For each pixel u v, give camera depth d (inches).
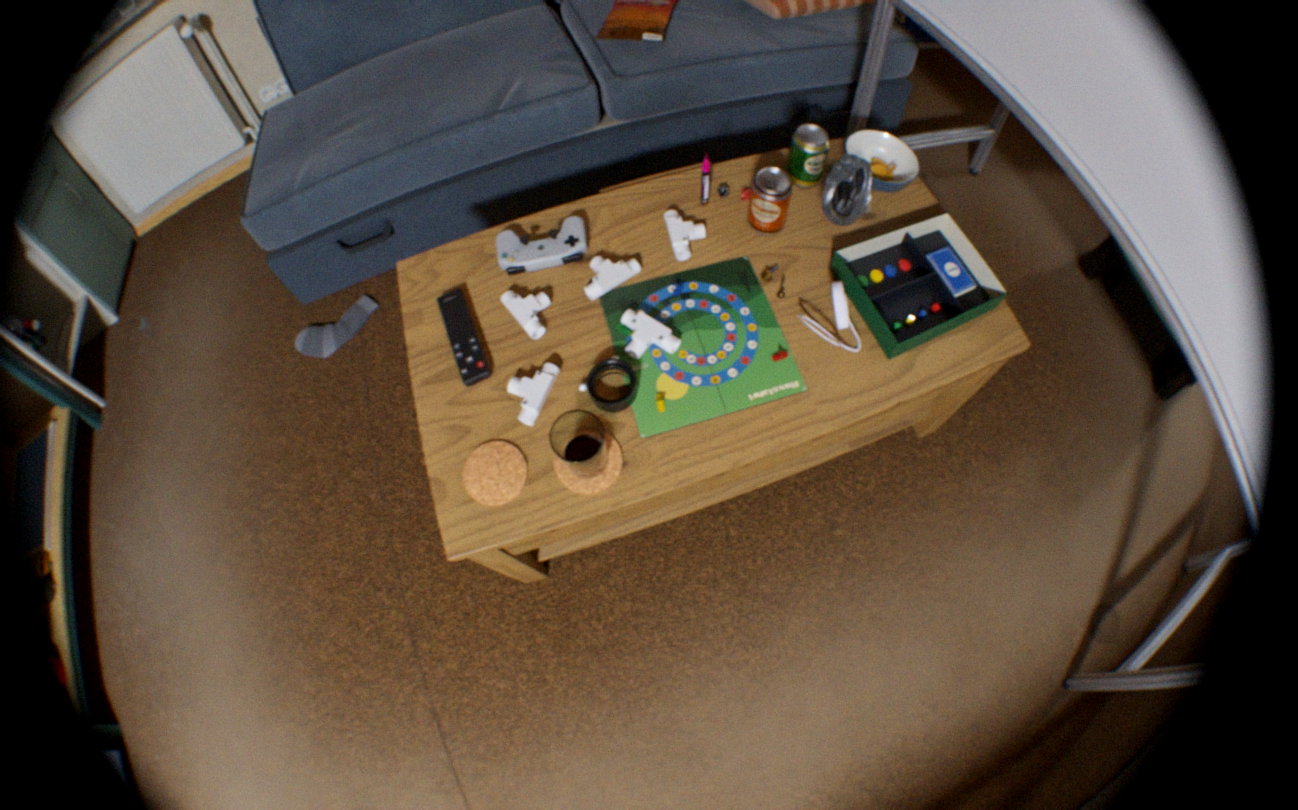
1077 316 52.22
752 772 37.54
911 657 40.21
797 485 47.36
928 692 38.68
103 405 56.09
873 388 32.00
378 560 46.66
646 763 38.54
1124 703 33.92
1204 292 17.77
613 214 38.45
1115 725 33.14
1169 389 43.03
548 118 47.49
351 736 39.72
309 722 40.12
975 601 41.45
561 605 44.49
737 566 44.93
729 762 38.10
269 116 50.61
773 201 33.32
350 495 49.33
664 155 56.75
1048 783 32.35
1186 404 46.14
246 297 60.70
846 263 35.53
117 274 62.58
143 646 42.38
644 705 40.66
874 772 36.28
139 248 68.95
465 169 49.47
